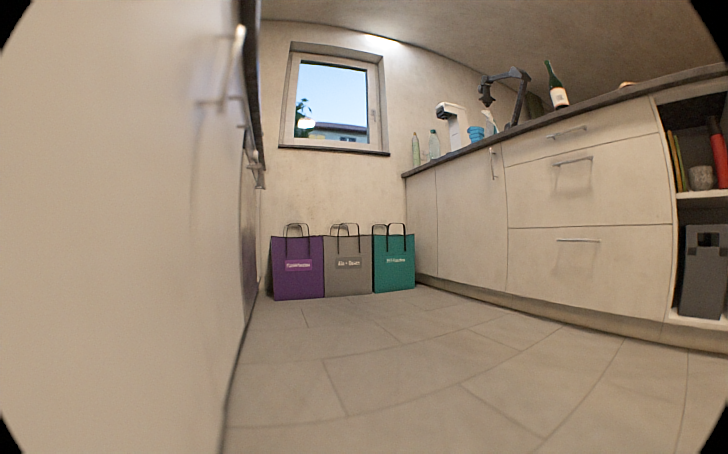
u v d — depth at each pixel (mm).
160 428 112
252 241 1098
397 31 1906
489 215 1190
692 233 250
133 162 131
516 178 1005
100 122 80
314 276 1520
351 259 1590
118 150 108
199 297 305
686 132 310
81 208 75
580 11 930
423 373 624
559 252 795
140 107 124
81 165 71
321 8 1565
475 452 294
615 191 540
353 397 525
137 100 117
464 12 1503
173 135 202
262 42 1610
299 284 1483
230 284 553
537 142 862
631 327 472
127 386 93
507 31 1608
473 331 891
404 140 2043
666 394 151
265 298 1483
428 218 1739
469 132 1372
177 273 231
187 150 252
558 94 704
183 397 178
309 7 1536
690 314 224
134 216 140
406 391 541
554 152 786
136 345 122
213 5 194
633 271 471
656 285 373
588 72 1723
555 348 605
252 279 1023
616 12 658
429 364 673
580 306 677
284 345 820
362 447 348
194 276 292
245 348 761
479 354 691
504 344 729
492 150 1133
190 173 273
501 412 391
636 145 425
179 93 193
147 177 158
